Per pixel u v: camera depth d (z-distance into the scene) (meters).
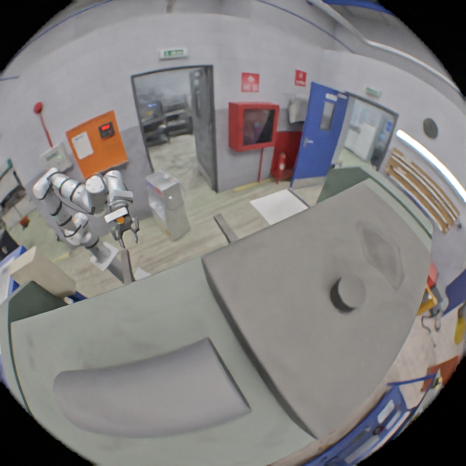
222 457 0.094
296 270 0.295
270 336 0.219
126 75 1.079
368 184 0.741
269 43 1.310
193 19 0.809
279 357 0.195
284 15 1.850
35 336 0.206
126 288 0.386
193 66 1.330
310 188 3.110
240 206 2.732
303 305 0.249
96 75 0.882
